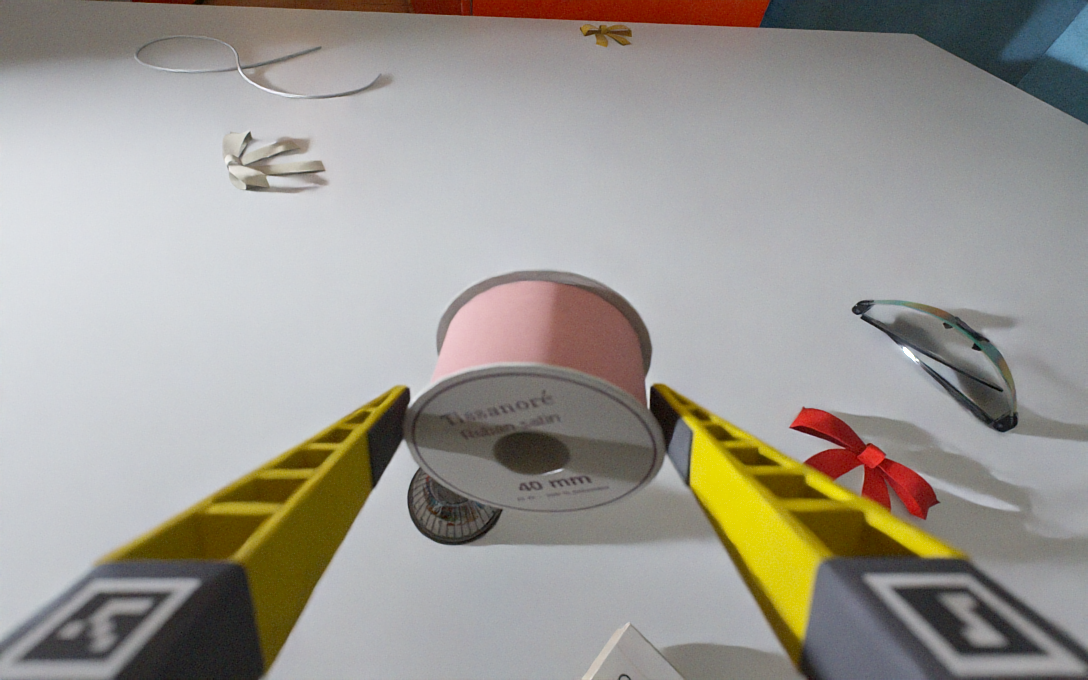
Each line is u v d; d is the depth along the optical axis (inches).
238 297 14.09
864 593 2.32
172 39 24.85
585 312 5.44
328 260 15.48
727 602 10.07
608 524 10.88
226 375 12.36
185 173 17.66
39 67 21.59
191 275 14.46
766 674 9.31
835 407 13.71
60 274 13.97
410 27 29.33
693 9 37.46
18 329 12.62
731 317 15.67
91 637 2.08
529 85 25.66
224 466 10.84
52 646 2.03
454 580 9.82
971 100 31.07
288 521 3.03
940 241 19.88
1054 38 58.11
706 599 10.07
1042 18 58.96
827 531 3.11
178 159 18.18
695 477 4.46
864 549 3.11
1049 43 58.61
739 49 32.90
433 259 16.02
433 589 9.67
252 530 3.10
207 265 14.79
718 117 25.48
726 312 15.80
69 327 12.82
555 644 9.27
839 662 2.39
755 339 15.14
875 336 15.78
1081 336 16.86
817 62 32.81
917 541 2.76
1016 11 61.32
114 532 9.75
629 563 10.38
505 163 20.36
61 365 12.07
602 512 11.05
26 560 9.28
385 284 15.04
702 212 19.48
